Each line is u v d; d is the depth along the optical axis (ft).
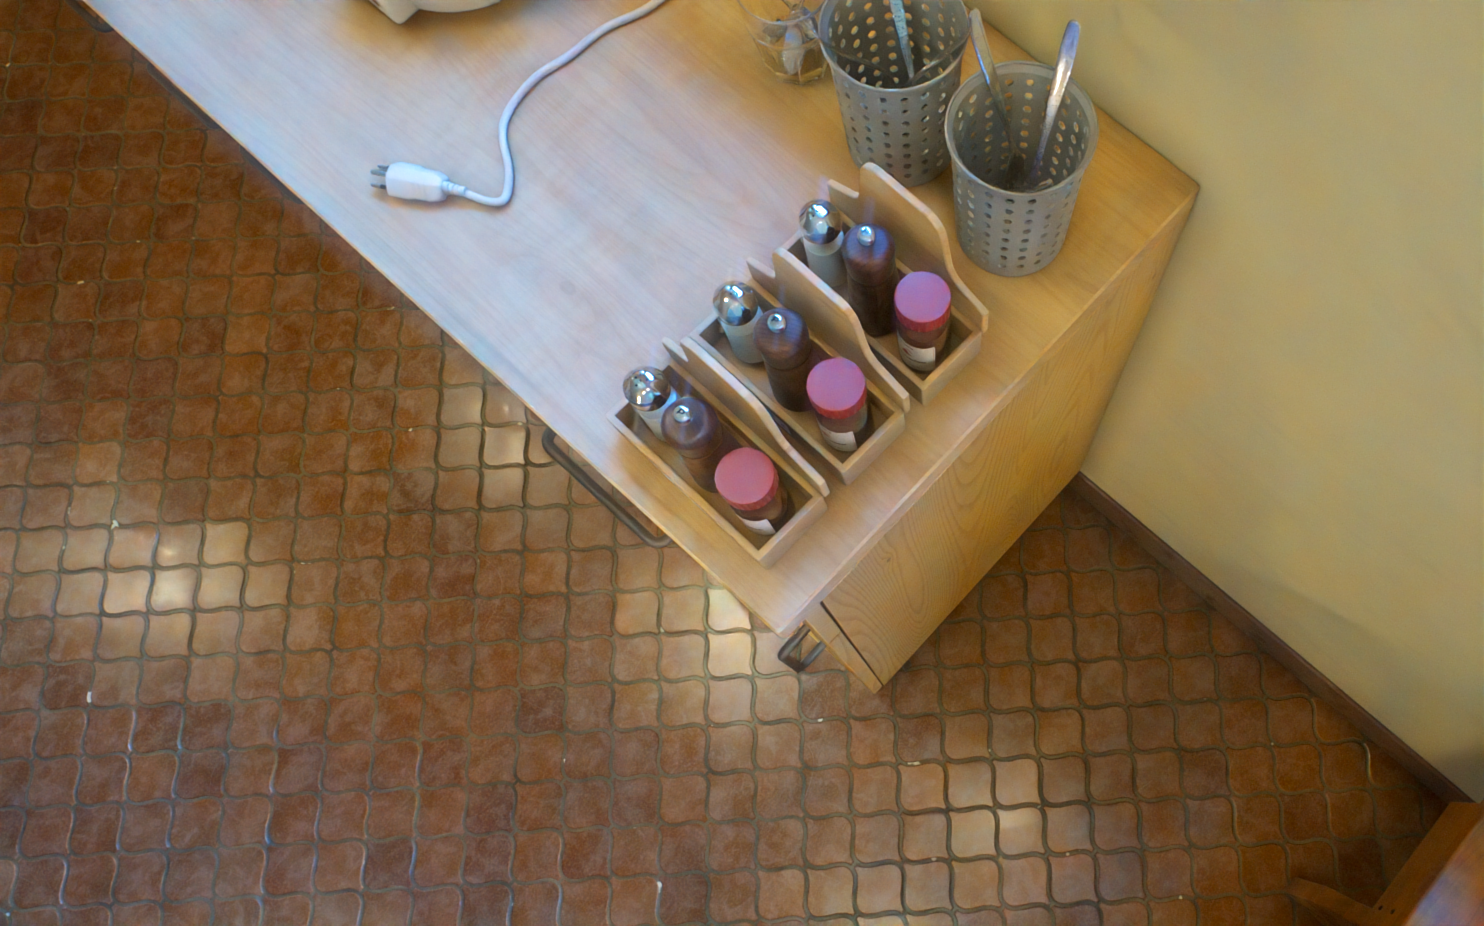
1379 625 4.190
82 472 5.594
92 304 5.826
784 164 2.761
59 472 5.592
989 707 5.363
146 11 2.848
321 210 2.711
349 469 5.621
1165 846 5.208
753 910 5.108
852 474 2.502
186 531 5.523
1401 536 3.488
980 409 2.603
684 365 2.438
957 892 5.140
